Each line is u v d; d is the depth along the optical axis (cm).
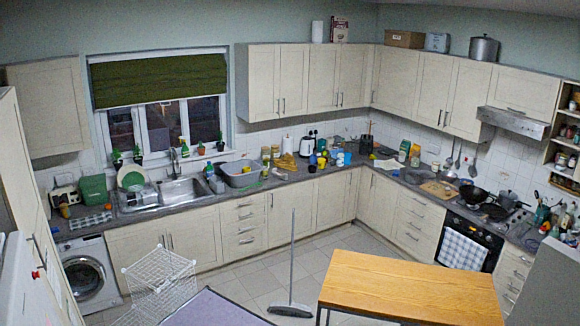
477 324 167.4
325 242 400.9
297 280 340.2
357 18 393.5
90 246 259.3
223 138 370.0
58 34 240.7
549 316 69.1
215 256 328.4
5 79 228.0
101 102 280.8
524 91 252.2
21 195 118.5
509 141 300.5
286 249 385.3
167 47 293.5
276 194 342.8
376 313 179.4
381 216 387.0
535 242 246.4
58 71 225.8
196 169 350.1
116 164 302.5
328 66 356.6
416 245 349.0
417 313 177.0
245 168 344.4
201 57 315.4
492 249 270.8
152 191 281.0
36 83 219.6
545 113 240.2
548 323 69.4
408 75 351.2
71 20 242.5
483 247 272.9
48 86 225.2
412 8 363.1
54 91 228.8
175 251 301.5
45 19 231.0
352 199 407.9
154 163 326.3
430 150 378.5
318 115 411.6
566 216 254.9
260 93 325.2
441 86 320.1
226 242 329.1
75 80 234.4
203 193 324.3
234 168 342.5
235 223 327.1
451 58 303.5
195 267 319.5
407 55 346.0
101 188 277.8
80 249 255.2
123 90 286.3
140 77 291.2
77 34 249.0
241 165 346.3
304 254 379.3
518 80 254.6
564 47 240.3
